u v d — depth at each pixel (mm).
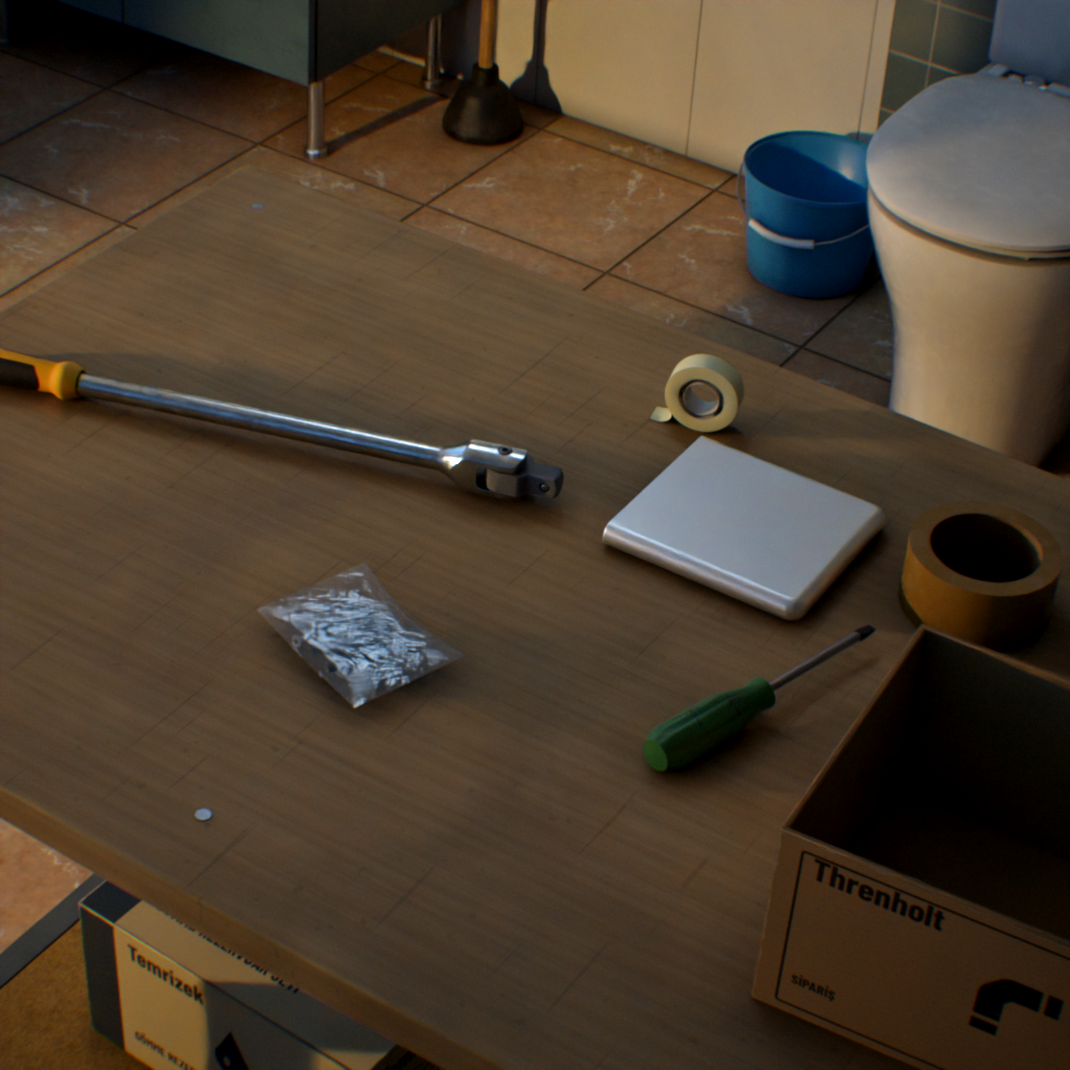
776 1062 1240
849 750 1265
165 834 1351
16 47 4056
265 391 1722
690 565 1559
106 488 1616
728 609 1549
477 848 1358
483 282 1864
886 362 3379
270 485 1630
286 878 1329
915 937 1190
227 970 1850
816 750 1442
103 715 1430
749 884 1347
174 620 1506
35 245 3510
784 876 1214
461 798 1391
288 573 1552
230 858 1339
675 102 3807
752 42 3665
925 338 2997
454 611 1531
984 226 2794
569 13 3834
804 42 3611
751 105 3727
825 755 1439
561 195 3720
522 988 1273
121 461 1642
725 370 1686
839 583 1578
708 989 1280
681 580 1571
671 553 1566
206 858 1338
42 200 3621
